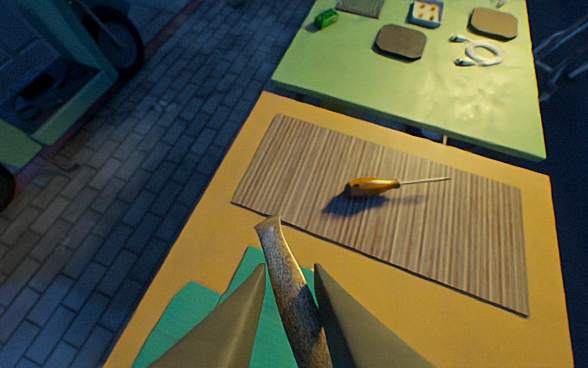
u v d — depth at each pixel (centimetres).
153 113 138.9
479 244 34.3
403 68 51.3
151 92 146.3
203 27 176.1
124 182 118.8
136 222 109.7
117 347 28.6
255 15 183.7
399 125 136.9
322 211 36.3
